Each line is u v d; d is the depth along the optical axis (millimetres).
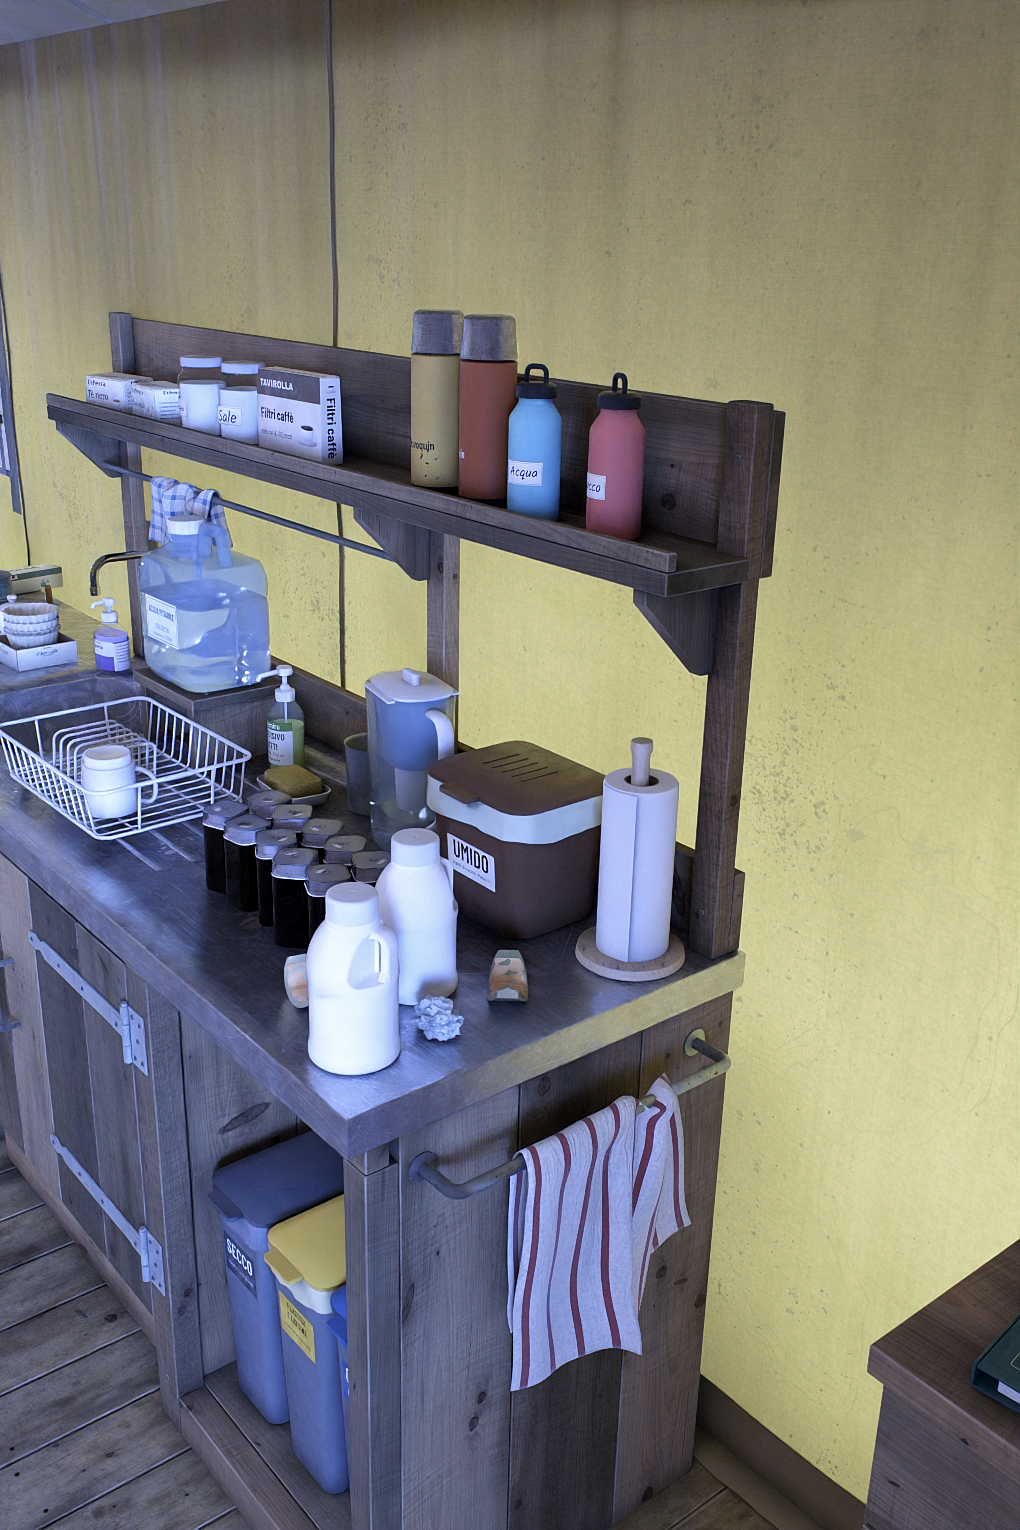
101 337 3121
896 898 1722
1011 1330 1184
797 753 1799
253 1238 1985
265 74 2418
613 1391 1960
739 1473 2148
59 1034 2255
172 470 2988
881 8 1499
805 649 1755
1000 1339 1175
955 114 1463
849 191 1574
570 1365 1878
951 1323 1224
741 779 1749
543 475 1755
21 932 2299
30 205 3265
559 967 1794
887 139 1526
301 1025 1651
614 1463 2016
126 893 1961
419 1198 1600
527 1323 1658
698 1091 1882
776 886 1874
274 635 2792
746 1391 2132
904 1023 1752
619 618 2003
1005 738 1559
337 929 1518
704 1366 2199
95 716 2890
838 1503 2023
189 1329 2147
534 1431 1869
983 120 1439
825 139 1584
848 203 1578
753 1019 1958
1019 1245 1320
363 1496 1711
